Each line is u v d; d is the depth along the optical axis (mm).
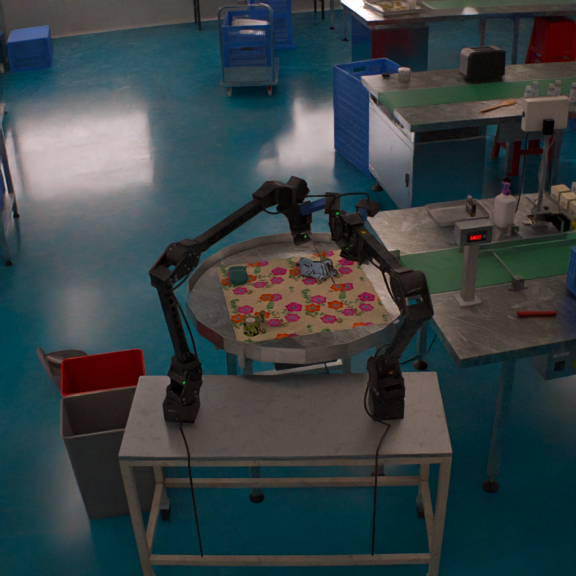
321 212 5400
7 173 5375
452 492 3247
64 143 6688
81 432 3227
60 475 3413
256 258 3355
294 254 3370
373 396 2603
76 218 5483
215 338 2873
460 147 4736
